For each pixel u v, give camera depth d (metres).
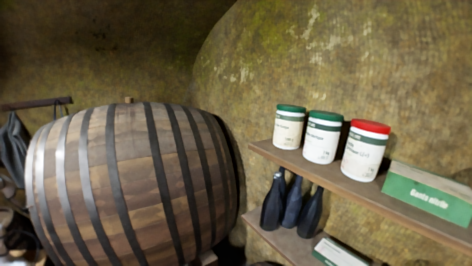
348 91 0.523
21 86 0.700
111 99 1.288
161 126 0.808
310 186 0.701
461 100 0.231
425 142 0.327
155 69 1.474
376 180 0.378
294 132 0.578
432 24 0.251
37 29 0.553
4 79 0.570
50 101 0.902
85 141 0.562
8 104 0.633
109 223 0.529
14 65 0.595
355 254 0.493
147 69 1.424
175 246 0.735
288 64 0.725
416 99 0.340
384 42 0.385
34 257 0.454
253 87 0.946
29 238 0.673
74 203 0.461
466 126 0.225
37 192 0.383
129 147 0.659
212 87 1.357
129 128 0.703
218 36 1.203
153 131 0.763
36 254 0.479
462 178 0.233
